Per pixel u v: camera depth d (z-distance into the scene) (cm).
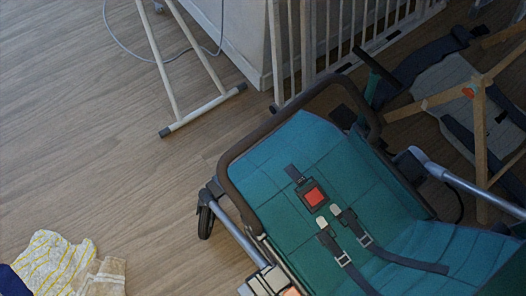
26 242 180.7
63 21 245.2
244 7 196.1
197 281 170.6
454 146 195.4
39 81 224.6
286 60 213.4
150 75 224.1
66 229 183.5
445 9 238.8
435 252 101.6
